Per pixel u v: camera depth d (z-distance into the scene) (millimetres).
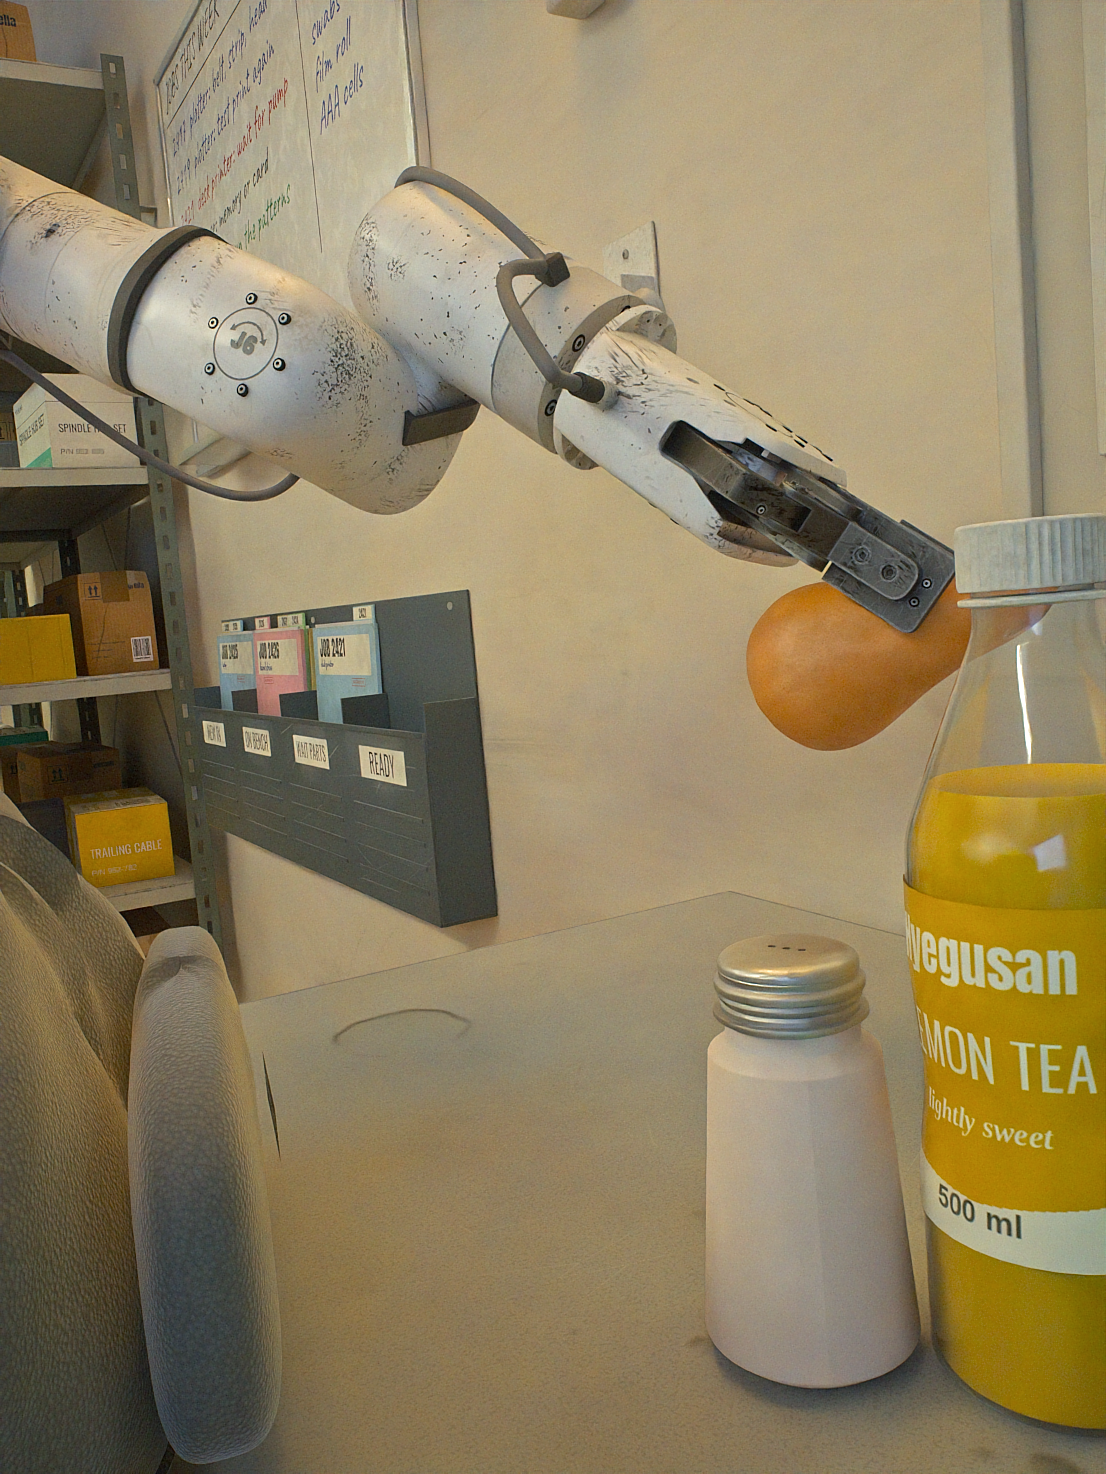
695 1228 396
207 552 2109
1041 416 618
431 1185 441
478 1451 299
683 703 938
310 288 510
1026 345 612
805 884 839
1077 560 278
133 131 2201
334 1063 572
